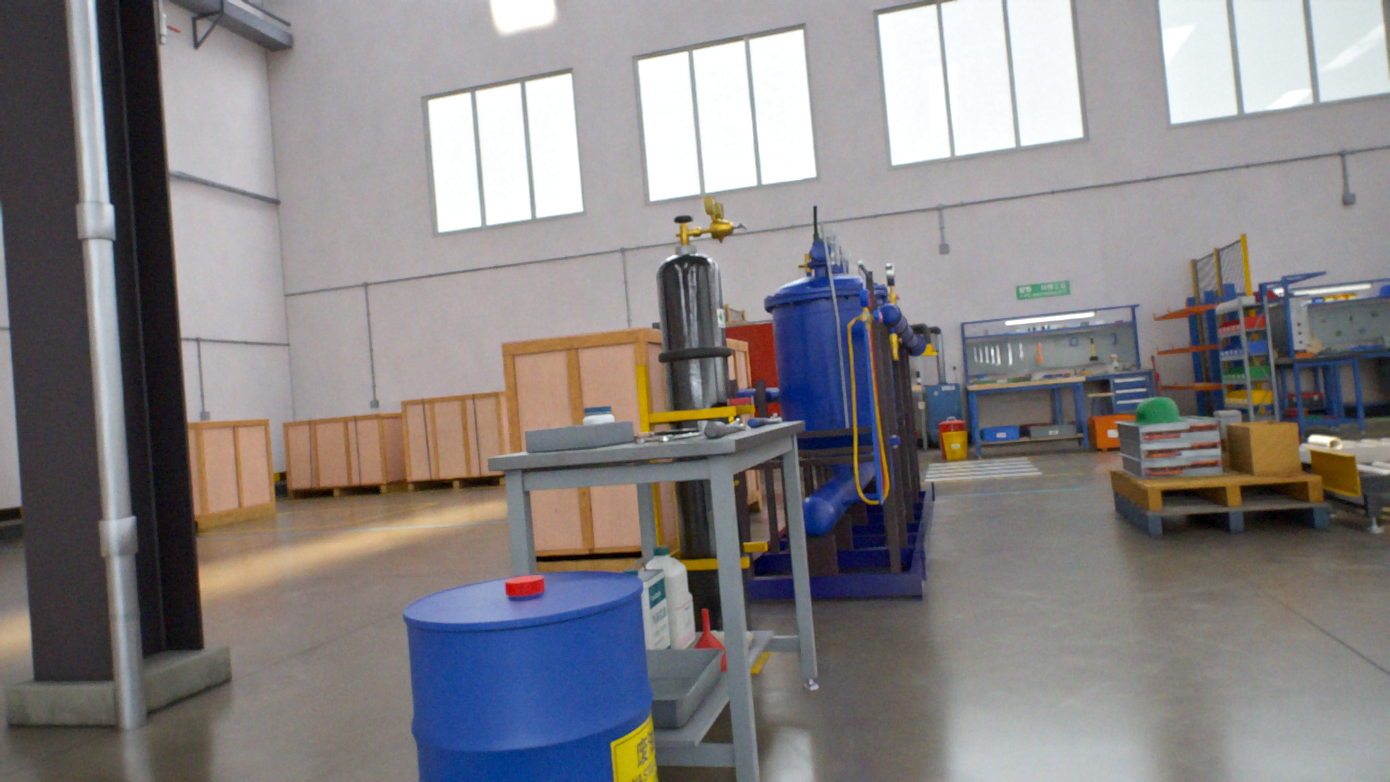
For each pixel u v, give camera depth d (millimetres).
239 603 5075
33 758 2710
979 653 2936
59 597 3085
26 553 3121
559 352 4922
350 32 15661
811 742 2306
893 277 4173
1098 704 2394
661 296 3104
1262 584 3503
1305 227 12013
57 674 3087
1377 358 11718
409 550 6701
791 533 2737
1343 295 11741
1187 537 4581
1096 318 12659
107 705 2959
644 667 1554
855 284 4709
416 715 1484
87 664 3055
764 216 13839
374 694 3070
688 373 3047
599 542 4864
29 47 3119
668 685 2317
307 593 5210
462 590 1677
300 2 15915
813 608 3759
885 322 3782
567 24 14651
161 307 3424
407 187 15381
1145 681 2538
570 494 4906
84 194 2947
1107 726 2241
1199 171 12308
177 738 2782
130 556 2950
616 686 1463
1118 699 2418
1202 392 12087
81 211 2935
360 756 2488
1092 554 4365
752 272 13886
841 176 13547
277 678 3389
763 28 13844
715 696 2206
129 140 3461
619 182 14427
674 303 3063
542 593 1581
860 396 4670
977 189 13059
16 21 3133
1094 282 12666
